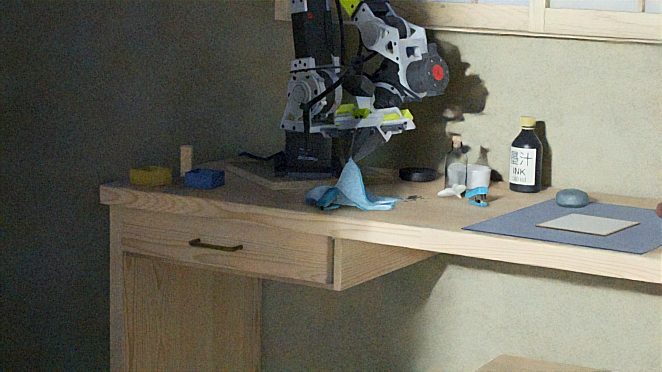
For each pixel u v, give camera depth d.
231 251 2.564
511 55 2.798
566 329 2.815
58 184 3.409
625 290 2.745
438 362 2.965
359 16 2.658
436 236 2.363
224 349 3.057
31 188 3.453
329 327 3.085
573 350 2.813
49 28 3.361
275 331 3.156
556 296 2.816
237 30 3.104
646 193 2.700
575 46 2.731
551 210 2.537
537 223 2.419
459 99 2.865
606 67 2.706
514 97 2.806
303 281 2.551
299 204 2.550
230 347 3.075
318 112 2.781
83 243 3.394
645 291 2.725
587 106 2.735
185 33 3.172
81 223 3.390
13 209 3.490
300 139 2.784
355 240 2.542
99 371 3.421
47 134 3.406
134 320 2.786
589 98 2.731
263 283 3.155
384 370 3.032
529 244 2.283
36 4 3.371
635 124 2.693
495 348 2.897
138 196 2.658
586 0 2.711
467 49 2.842
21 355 3.539
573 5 2.724
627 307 2.747
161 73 3.219
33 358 3.520
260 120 3.104
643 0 2.645
